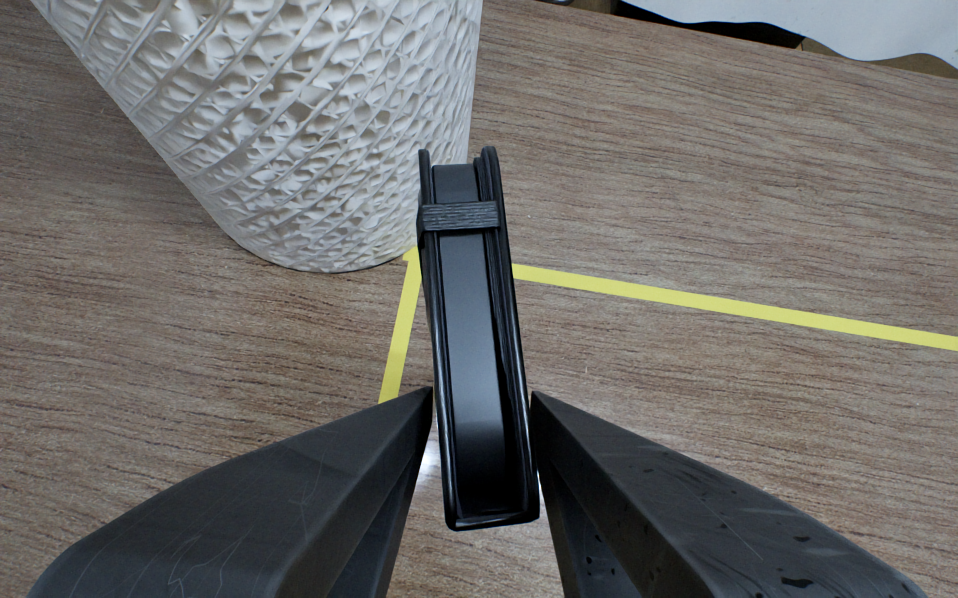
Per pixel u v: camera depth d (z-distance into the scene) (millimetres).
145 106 238
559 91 493
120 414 354
